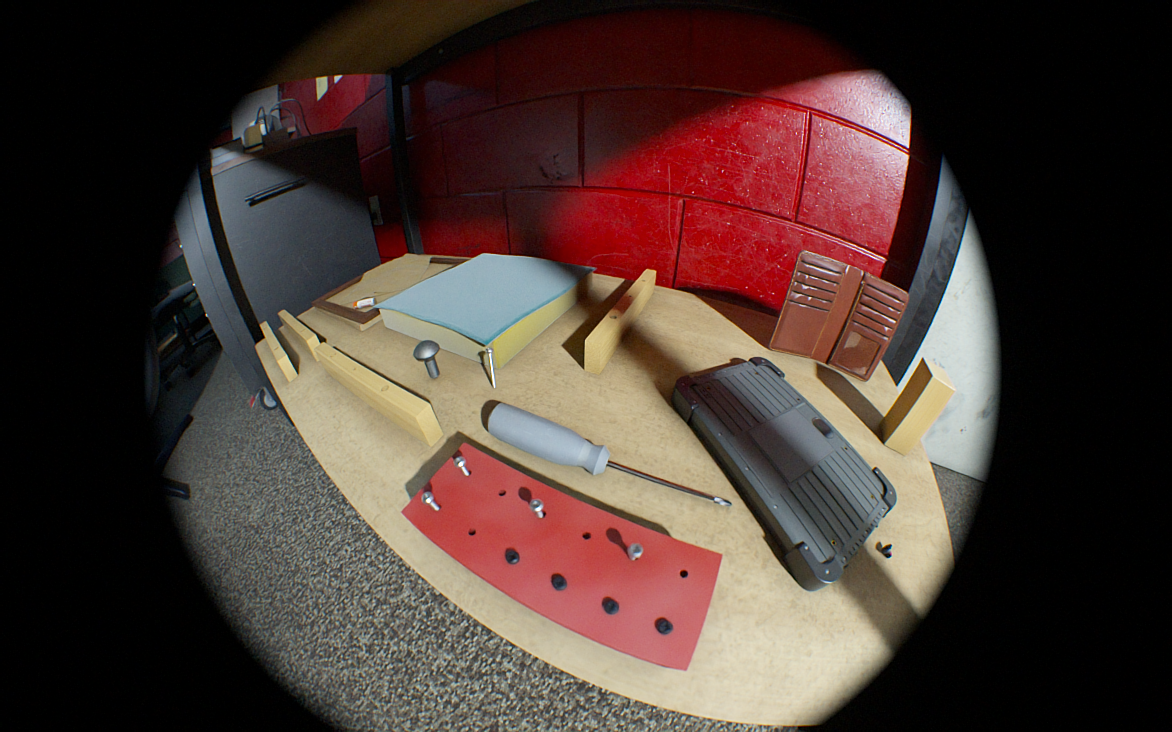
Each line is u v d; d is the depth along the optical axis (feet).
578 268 1.581
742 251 1.469
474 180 2.003
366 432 0.831
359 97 1.840
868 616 0.308
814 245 1.215
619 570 0.444
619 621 0.371
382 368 1.110
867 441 0.728
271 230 1.409
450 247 2.543
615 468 0.711
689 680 0.333
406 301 1.321
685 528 0.606
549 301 1.238
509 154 1.755
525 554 0.470
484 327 1.074
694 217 1.500
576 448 0.715
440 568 0.527
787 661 0.309
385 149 2.159
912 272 0.822
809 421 0.756
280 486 1.340
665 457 0.773
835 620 0.340
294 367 1.132
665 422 0.875
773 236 1.324
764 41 0.671
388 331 1.363
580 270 1.553
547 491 0.577
